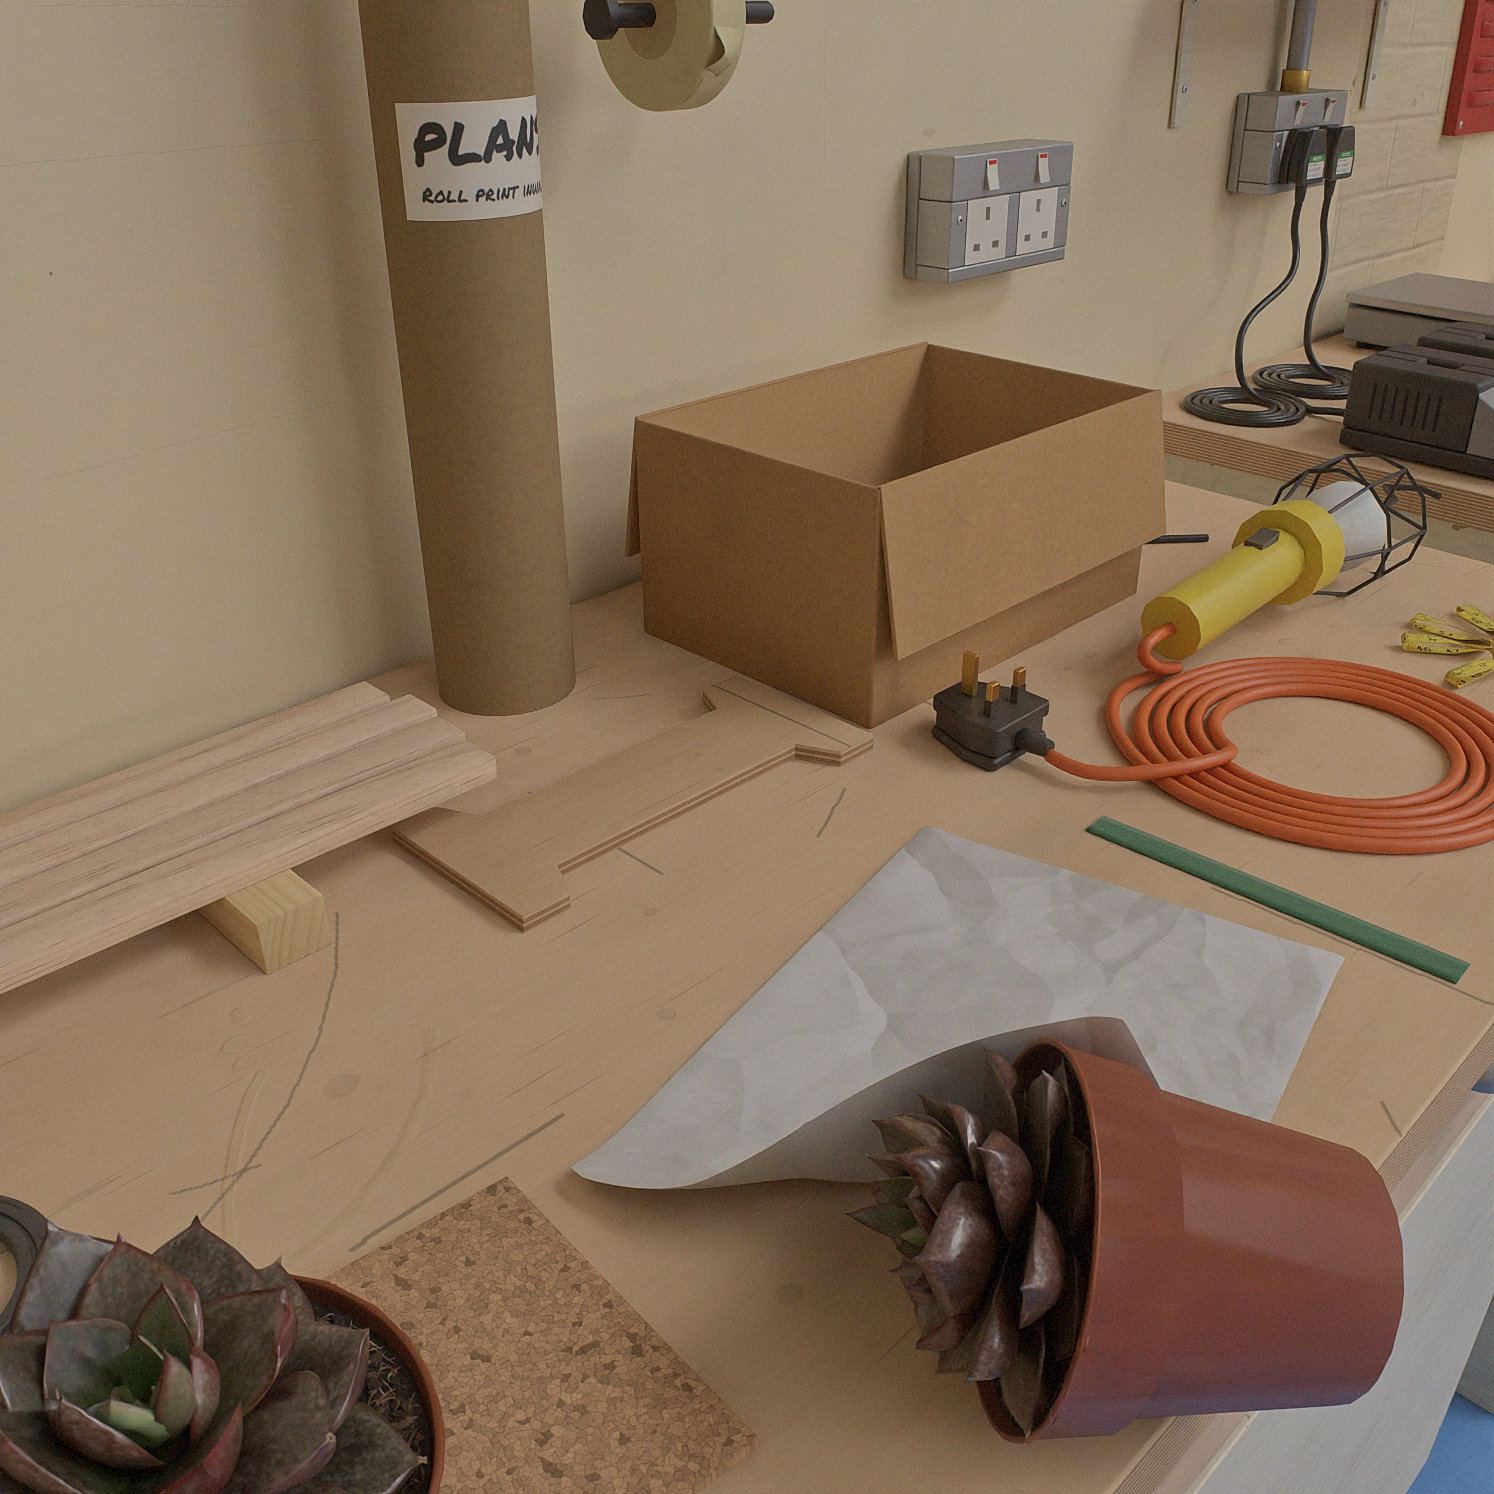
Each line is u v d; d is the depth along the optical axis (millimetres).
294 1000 543
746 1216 447
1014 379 900
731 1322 411
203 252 651
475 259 640
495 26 601
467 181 623
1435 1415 1135
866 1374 394
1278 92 1263
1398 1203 661
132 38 596
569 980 553
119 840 582
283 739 657
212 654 726
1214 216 1291
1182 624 761
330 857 632
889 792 679
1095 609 862
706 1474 363
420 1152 472
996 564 747
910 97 952
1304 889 603
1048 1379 339
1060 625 838
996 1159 338
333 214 691
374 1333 300
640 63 709
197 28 613
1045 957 562
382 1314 300
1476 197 1735
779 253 916
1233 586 777
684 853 633
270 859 570
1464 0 1526
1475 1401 1370
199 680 726
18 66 568
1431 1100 489
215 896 557
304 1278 309
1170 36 1145
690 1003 541
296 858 579
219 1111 489
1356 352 1478
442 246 635
